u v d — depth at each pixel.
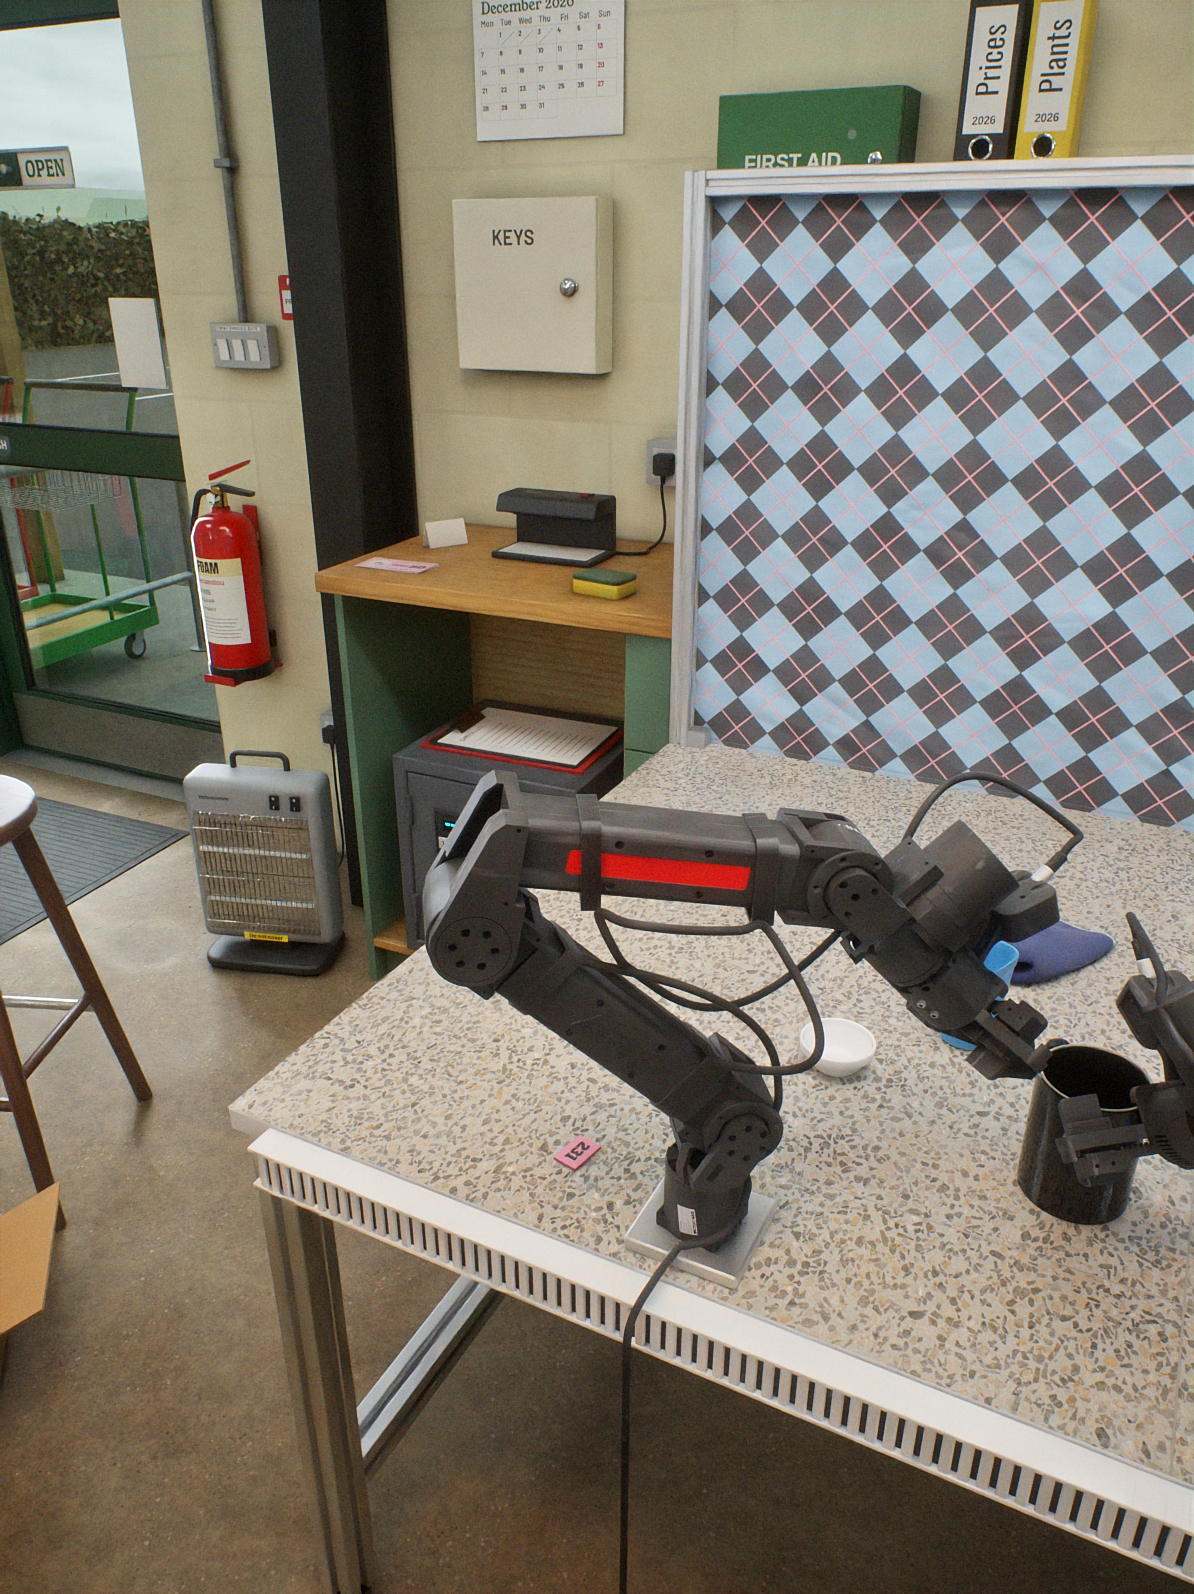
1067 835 1.564
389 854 2.521
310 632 2.873
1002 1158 1.008
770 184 1.485
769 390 1.611
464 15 2.158
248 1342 1.718
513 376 2.388
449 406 2.476
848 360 1.549
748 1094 0.850
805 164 1.898
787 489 1.651
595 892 0.759
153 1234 1.908
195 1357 1.695
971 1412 0.791
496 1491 1.510
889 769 1.739
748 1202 0.931
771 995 1.230
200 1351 1.704
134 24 2.453
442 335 2.421
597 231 2.134
